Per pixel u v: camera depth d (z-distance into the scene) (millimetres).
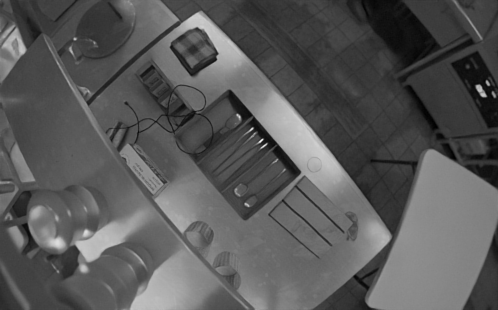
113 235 407
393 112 1702
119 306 264
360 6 1627
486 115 1054
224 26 1731
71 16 878
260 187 826
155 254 406
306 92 1707
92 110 842
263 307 807
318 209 823
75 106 419
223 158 830
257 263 816
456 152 1528
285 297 809
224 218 824
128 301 270
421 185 939
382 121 1698
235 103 839
